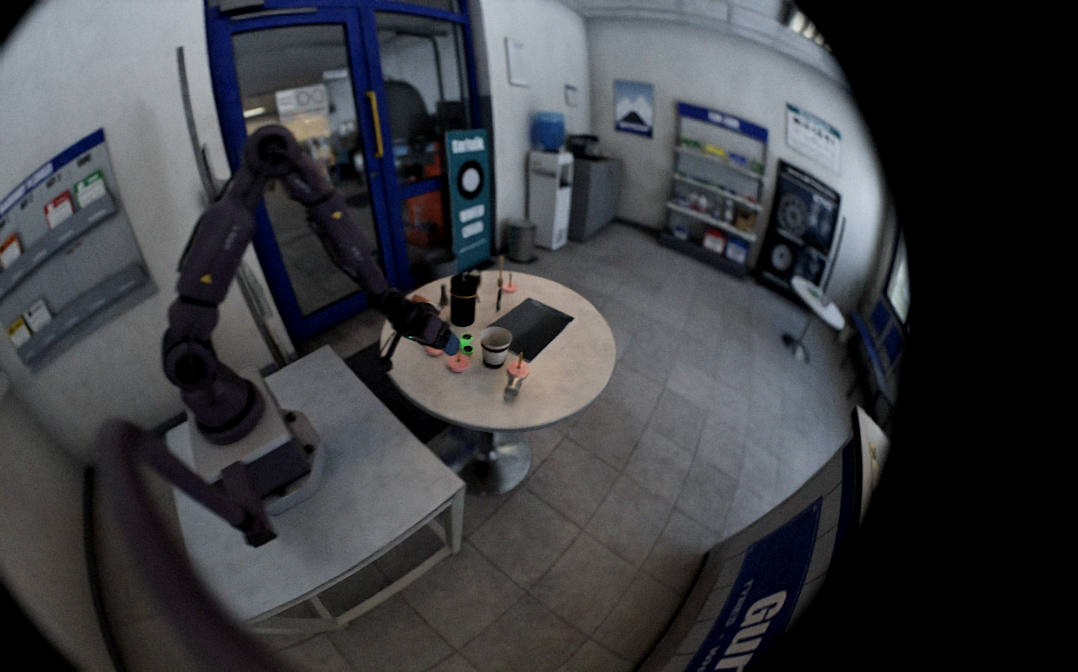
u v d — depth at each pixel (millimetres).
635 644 383
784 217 1428
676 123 2151
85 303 865
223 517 233
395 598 764
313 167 351
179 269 320
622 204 3313
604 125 2939
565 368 660
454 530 634
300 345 2035
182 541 873
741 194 1741
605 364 646
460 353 750
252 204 332
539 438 1265
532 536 900
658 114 2277
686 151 2069
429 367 723
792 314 1420
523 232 2483
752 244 1954
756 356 1252
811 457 481
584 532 857
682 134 2152
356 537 411
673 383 1326
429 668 514
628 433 1169
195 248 303
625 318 1859
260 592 313
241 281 728
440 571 843
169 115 869
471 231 2450
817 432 548
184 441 577
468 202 2290
